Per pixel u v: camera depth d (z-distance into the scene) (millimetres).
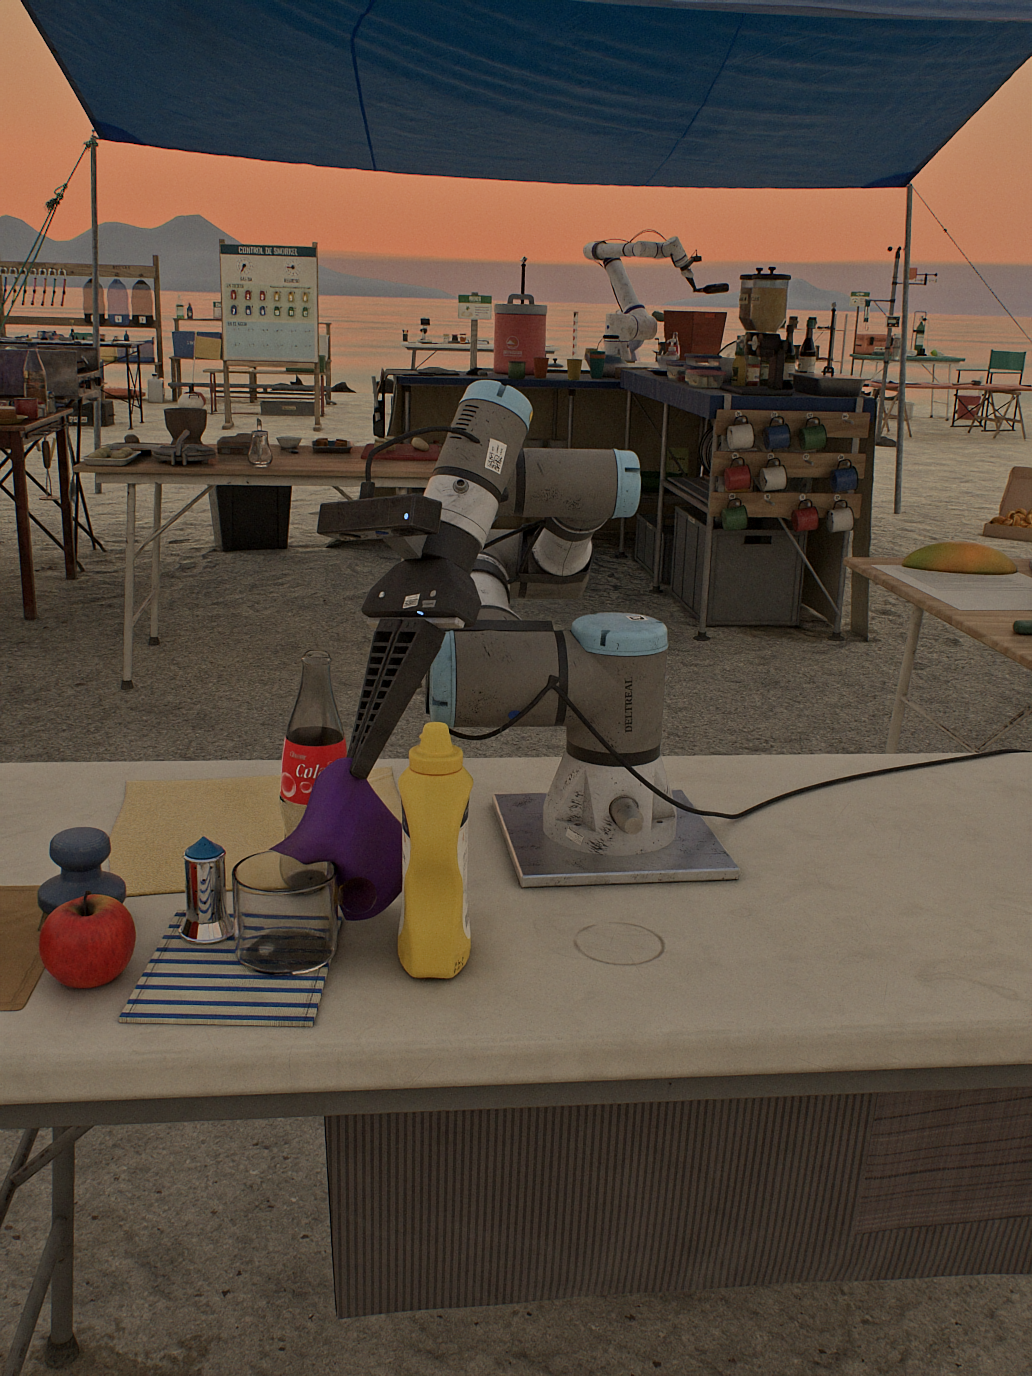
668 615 5434
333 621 5161
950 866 1229
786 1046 943
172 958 1007
